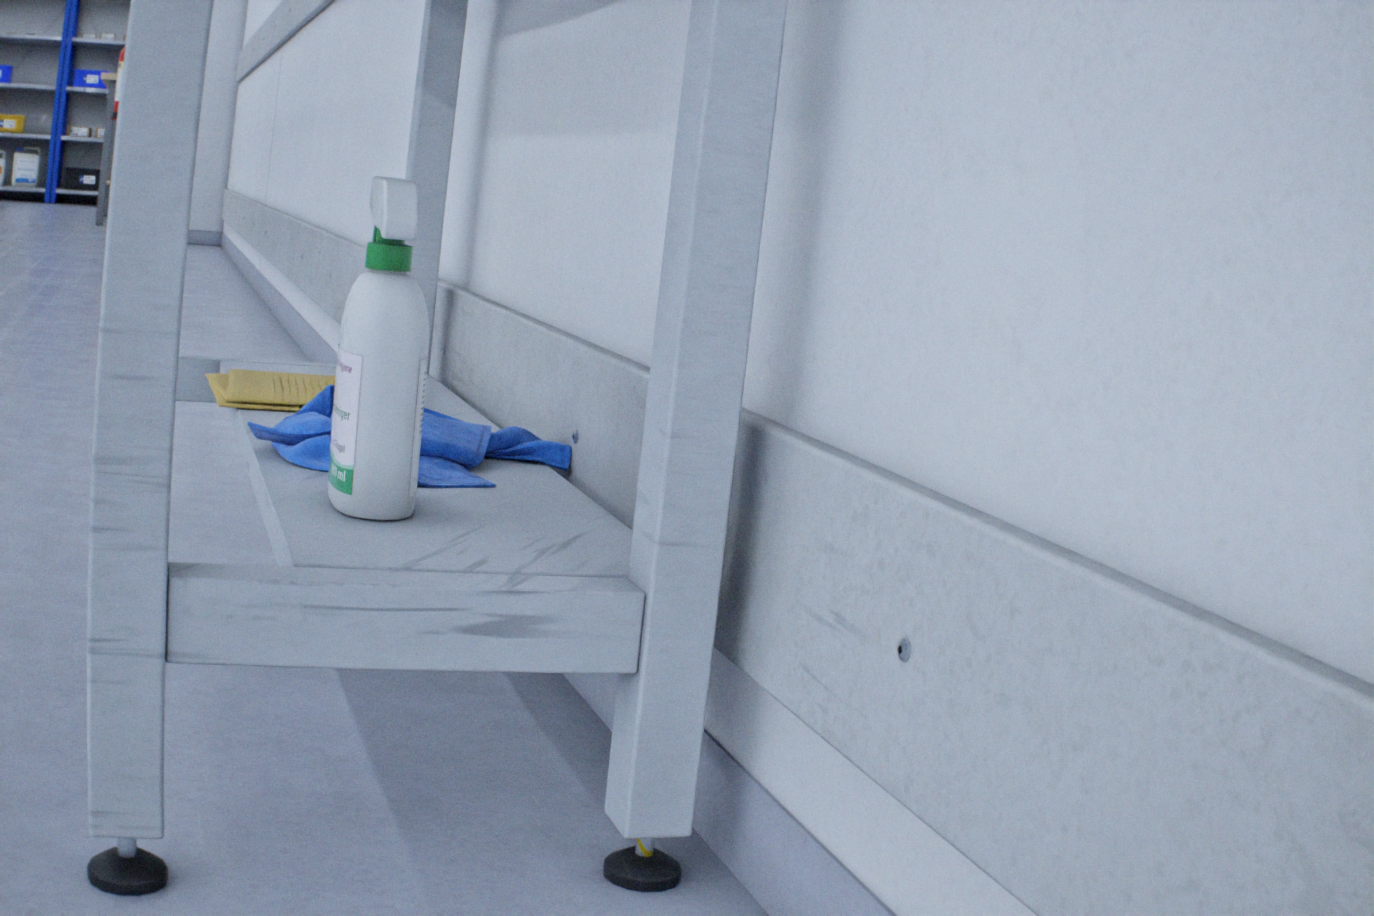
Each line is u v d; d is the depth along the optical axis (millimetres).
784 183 982
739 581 967
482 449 1261
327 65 3535
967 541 714
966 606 712
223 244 7397
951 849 748
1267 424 551
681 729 942
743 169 890
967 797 699
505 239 1686
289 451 1179
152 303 789
